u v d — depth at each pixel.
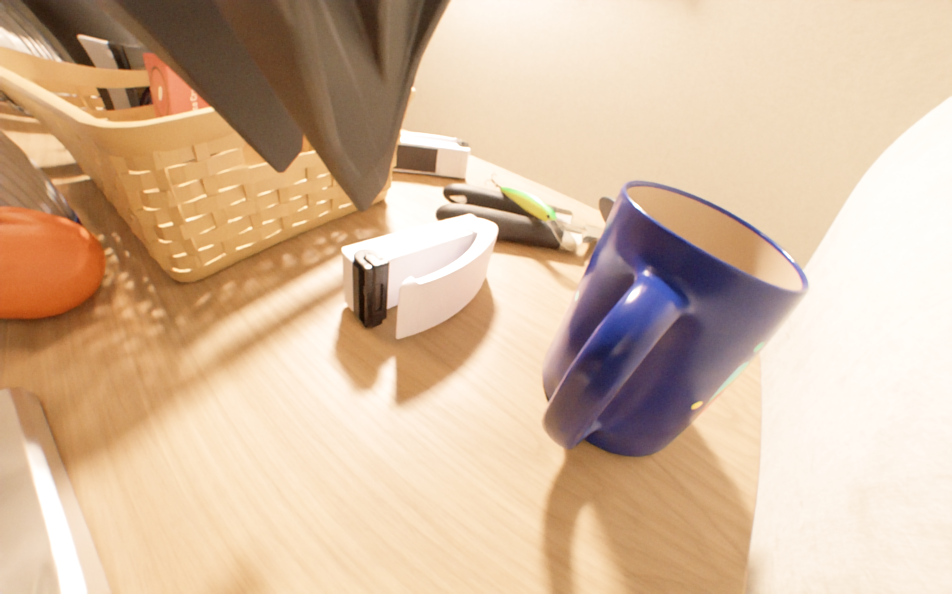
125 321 0.139
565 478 0.132
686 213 0.150
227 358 0.143
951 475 0.200
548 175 0.964
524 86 0.888
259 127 0.090
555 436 0.109
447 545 0.105
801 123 0.530
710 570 0.104
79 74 0.219
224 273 0.186
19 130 0.309
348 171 0.078
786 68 0.502
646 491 0.132
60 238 0.118
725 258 0.145
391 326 0.182
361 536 0.101
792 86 0.510
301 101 0.053
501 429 0.146
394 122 0.084
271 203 0.191
